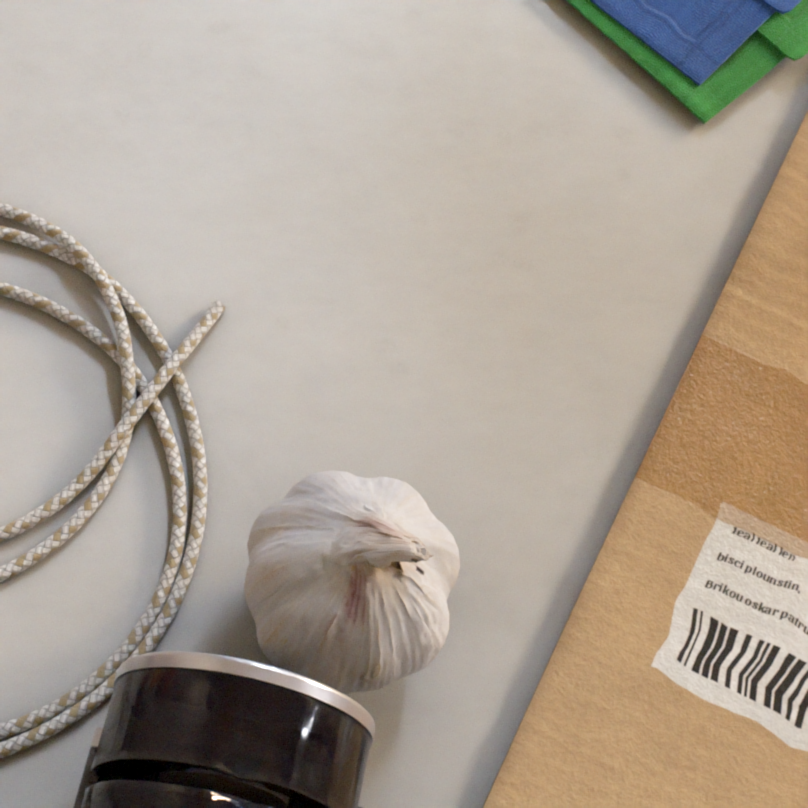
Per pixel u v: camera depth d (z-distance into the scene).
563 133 0.464
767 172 0.466
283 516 0.365
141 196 0.438
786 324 0.439
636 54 0.475
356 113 0.458
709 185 0.462
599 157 0.461
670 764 0.381
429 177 0.452
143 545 0.394
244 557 0.396
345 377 0.421
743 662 0.394
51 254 0.424
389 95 0.463
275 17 0.470
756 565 0.406
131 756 0.322
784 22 0.482
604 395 0.427
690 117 0.472
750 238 0.450
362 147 0.453
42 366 0.412
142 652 0.379
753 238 0.450
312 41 0.468
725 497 0.414
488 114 0.464
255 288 0.429
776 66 0.484
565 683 0.387
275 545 0.361
